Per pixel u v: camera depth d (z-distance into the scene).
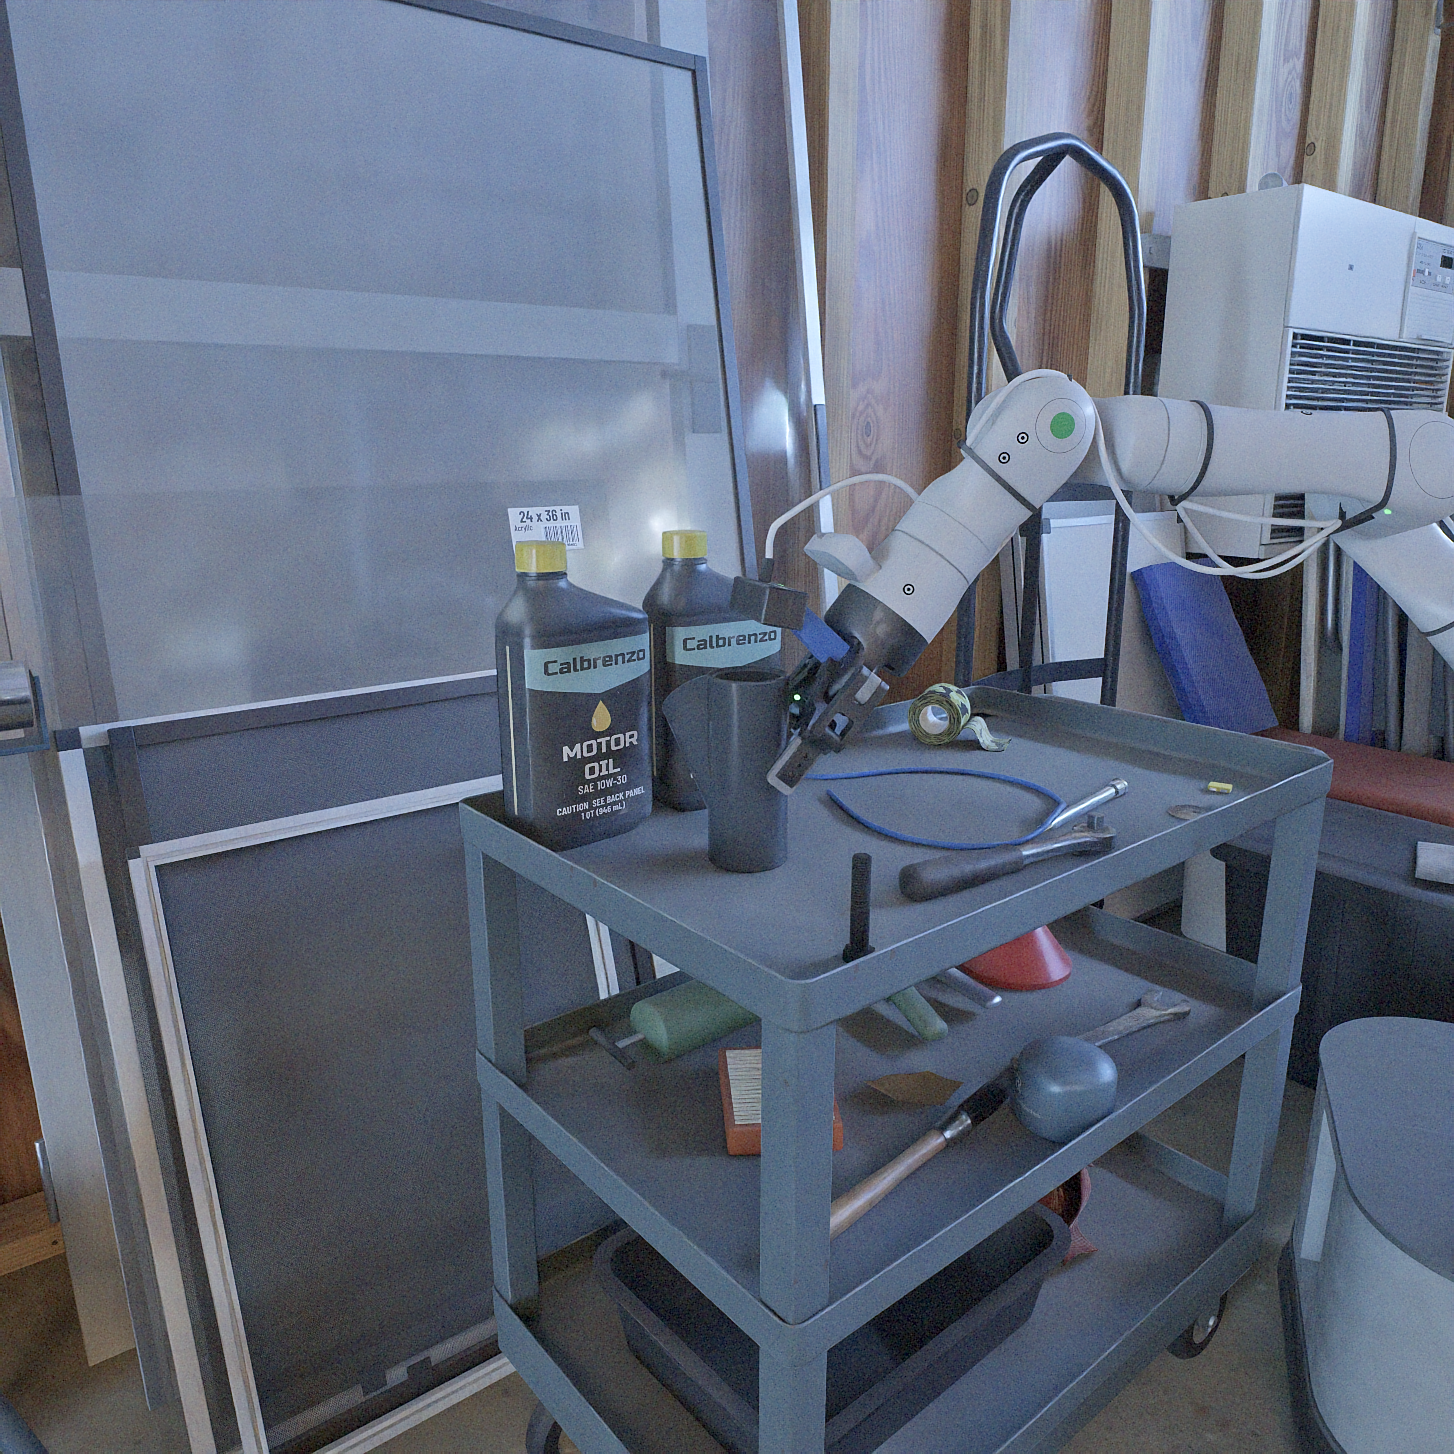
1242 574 0.911
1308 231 2.009
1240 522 2.162
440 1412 1.085
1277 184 2.090
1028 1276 0.918
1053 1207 1.081
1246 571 0.836
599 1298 1.009
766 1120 0.619
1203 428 0.800
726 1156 0.831
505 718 0.825
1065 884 0.721
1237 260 2.087
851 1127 0.866
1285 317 2.033
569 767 0.825
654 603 0.896
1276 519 0.862
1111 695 1.771
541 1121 0.841
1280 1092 1.054
